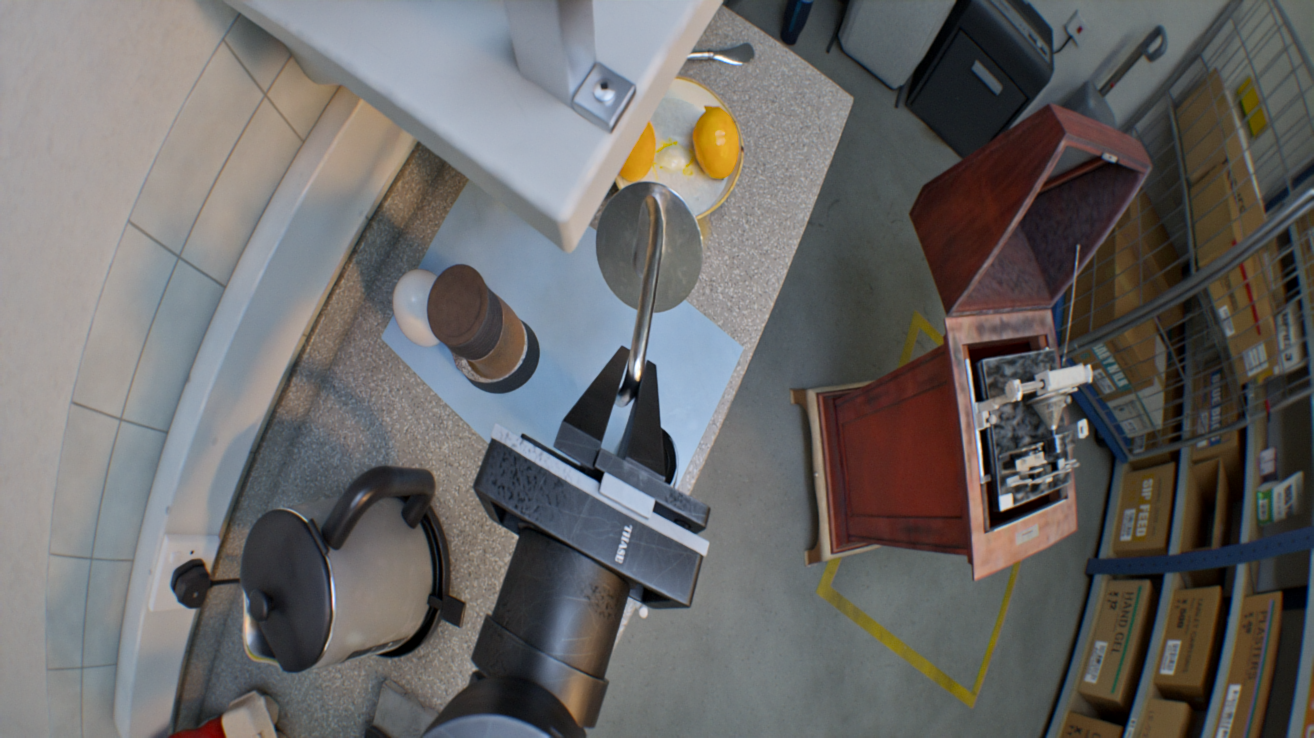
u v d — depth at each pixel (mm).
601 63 123
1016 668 1293
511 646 163
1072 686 1151
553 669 161
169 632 349
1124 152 417
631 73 126
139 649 296
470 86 125
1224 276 516
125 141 206
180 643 372
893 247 1603
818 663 1335
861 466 1153
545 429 565
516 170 120
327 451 557
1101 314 1108
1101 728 906
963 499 715
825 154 642
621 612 190
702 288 601
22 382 135
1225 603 544
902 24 1432
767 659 1341
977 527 667
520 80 125
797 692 1318
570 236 127
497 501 176
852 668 1328
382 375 577
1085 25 1000
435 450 560
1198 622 583
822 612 1366
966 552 708
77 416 212
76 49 121
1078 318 1242
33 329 144
